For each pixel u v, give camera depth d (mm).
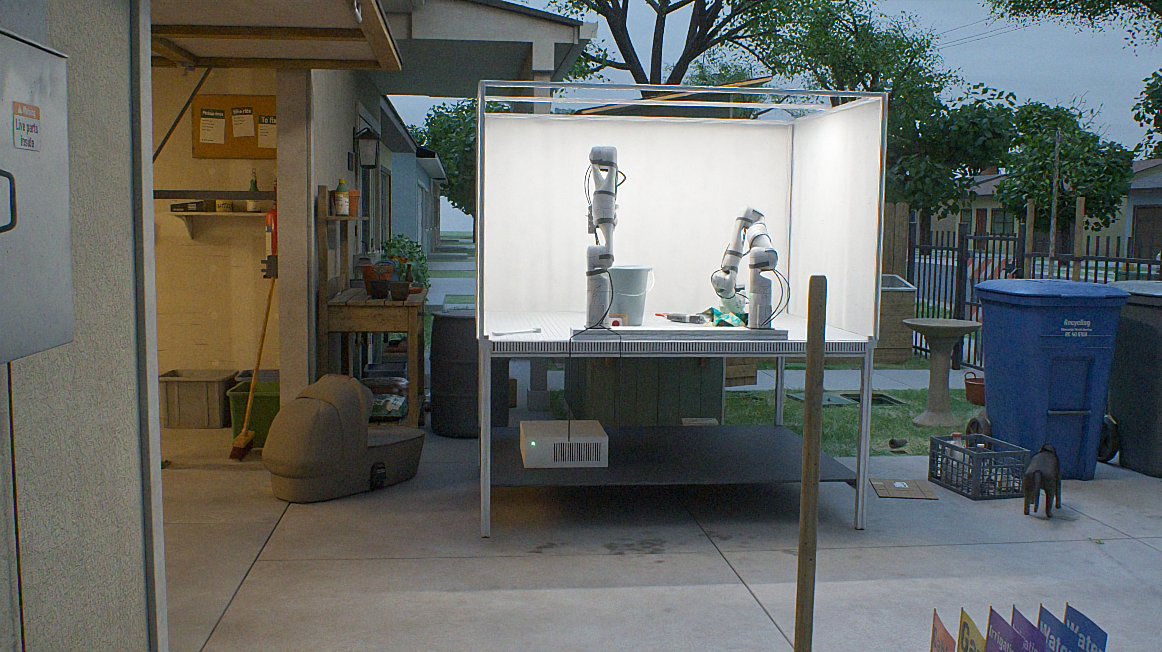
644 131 5444
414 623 3348
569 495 4952
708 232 5539
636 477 4432
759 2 12120
